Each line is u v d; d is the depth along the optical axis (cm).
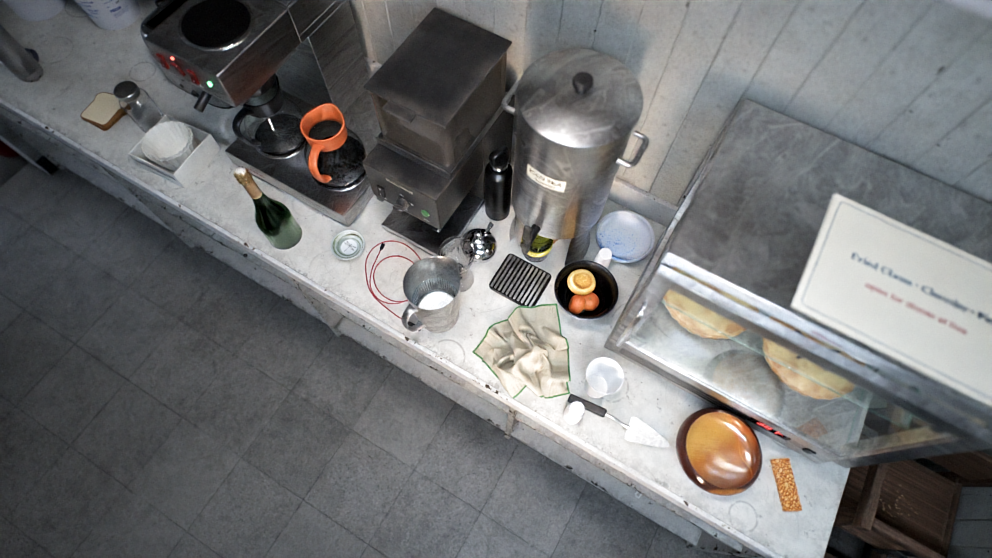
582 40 116.9
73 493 199.0
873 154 97.0
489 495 201.6
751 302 87.2
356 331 214.3
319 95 150.8
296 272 145.0
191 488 200.5
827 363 85.9
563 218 119.7
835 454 112.5
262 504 198.8
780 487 124.3
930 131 93.9
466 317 140.8
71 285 231.5
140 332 223.8
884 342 82.4
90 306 227.9
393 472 204.1
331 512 198.2
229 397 214.0
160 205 193.8
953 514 155.1
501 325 139.2
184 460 204.3
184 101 167.1
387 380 217.9
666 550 195.4
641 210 152.3
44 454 204.2
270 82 131.6
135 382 215.6
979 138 90.6
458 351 137.1
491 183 135.2
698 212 91.4
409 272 125.3
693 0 96.9
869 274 86.9
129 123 163.4
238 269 224.0
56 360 218.5
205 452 205.6
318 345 223.1
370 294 142.8
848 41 88.9
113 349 220.8
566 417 125.5
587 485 203.6
